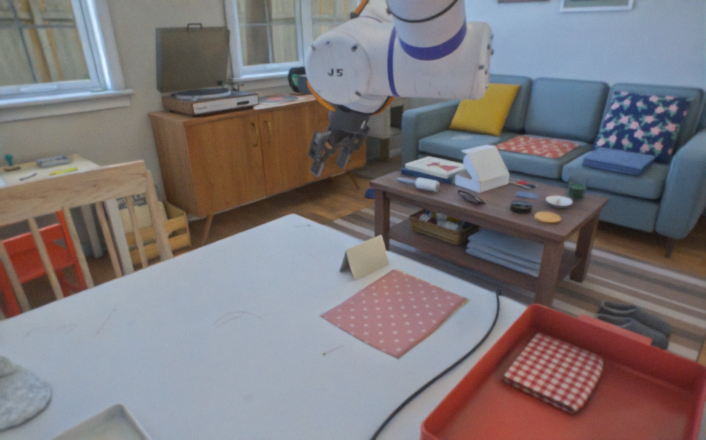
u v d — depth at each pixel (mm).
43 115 2202
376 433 504
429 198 2074
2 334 685
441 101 4058
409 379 589
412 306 741
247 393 569
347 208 3140
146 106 2563
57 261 1794
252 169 2664
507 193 2115
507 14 3417
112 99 2410
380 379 589
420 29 505
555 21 3203
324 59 610
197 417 534
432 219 2370
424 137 3316
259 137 2638
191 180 2417
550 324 650
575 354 603
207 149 2414
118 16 2334
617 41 2982
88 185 1012
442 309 732
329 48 599
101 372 606
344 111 799
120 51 2387
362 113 805
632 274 2258
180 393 570
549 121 3123
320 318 715
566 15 3142
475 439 497
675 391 558
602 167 2448
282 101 2771
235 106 2491
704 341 1778
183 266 876
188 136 2315
